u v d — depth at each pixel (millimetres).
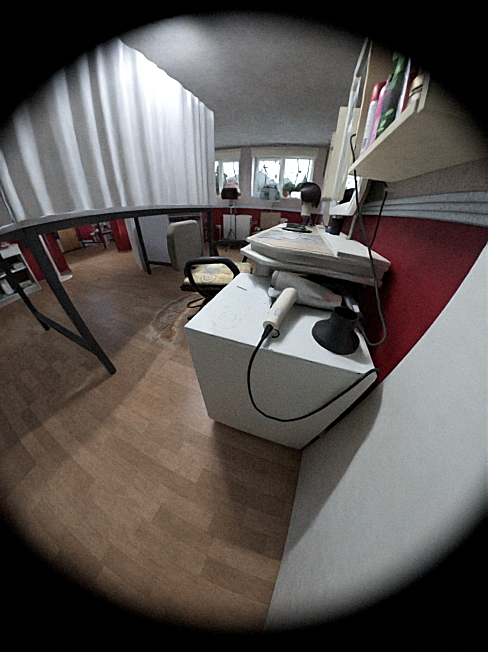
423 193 292
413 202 322
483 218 148
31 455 509
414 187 325
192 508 487
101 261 3035
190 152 1010
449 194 208
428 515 108
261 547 400
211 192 1413
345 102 1203
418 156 217
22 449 515
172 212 1091
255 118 1792
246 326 395
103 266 2744
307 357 321
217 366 433
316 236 758
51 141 359
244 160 3054
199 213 2619
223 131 2215
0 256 790
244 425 637
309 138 2239
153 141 735
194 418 778
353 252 432
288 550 360
